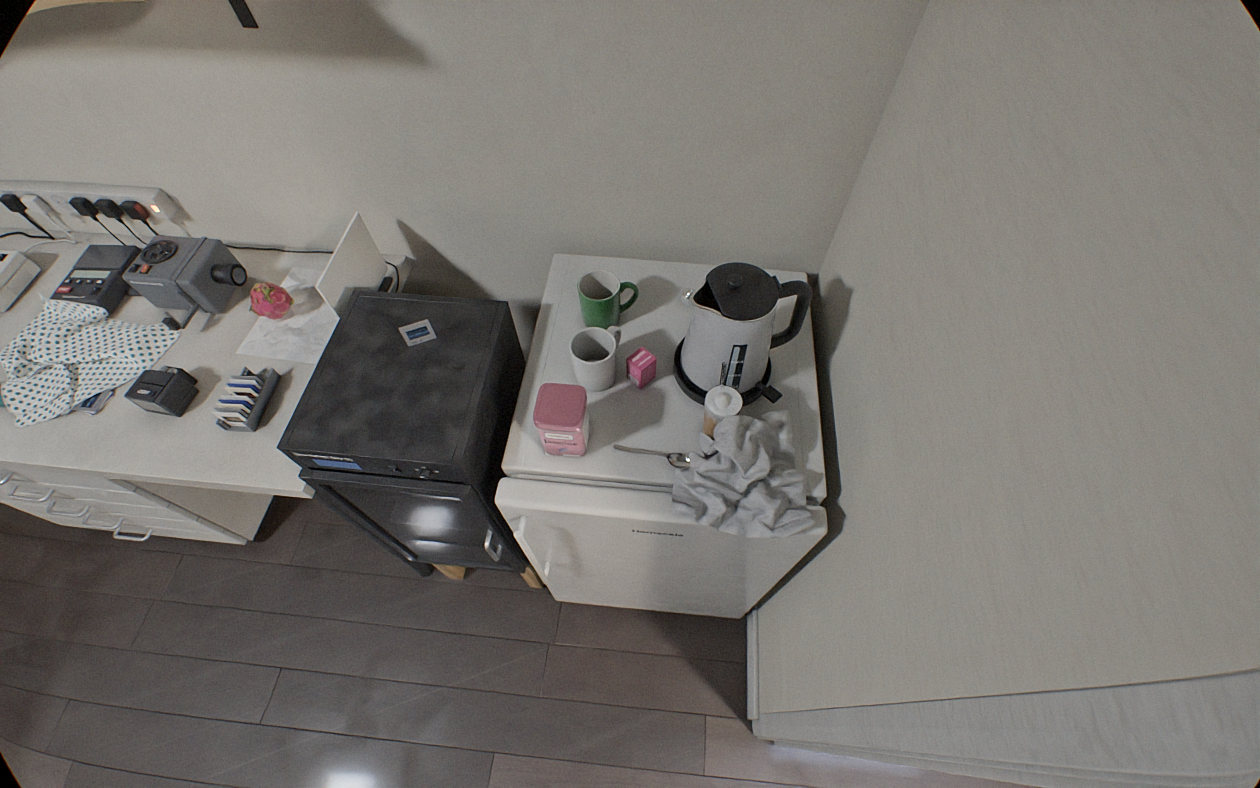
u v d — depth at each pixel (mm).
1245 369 294
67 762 1376
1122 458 369
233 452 993
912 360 701
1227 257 309
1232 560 292
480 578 1642
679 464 912
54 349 1074
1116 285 386
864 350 876
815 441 940
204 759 1391
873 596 755
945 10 688
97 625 1555
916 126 746
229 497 1536
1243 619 282
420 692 1479
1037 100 492
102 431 1012
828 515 983
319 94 940
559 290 1115
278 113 978
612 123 937
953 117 644
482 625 1571
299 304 1179
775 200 1041
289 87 934
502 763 1396
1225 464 300
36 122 1036
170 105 984
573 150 989
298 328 1145
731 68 840
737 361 876
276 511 1742
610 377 965
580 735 1431
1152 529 342
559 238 1177
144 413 1033
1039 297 467
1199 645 305
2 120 1033
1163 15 361
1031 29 509
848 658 824
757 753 1414
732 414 838
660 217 1103
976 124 592
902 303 746
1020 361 485
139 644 1532
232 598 1600
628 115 922
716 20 785
